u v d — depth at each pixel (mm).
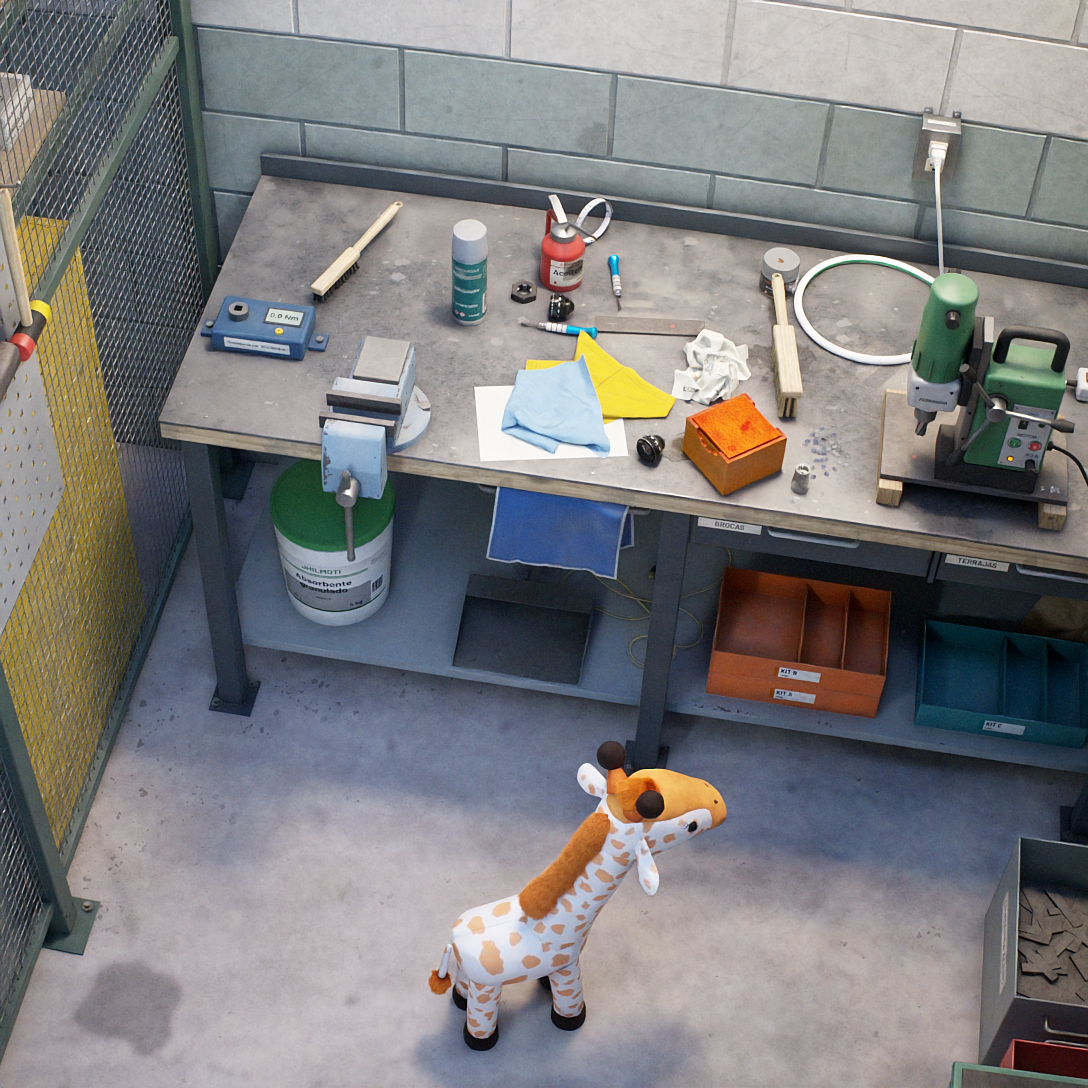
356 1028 3595
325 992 3642
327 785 3945
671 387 3460
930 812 3940
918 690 3879
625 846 3170
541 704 4092
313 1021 3601
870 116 3504
